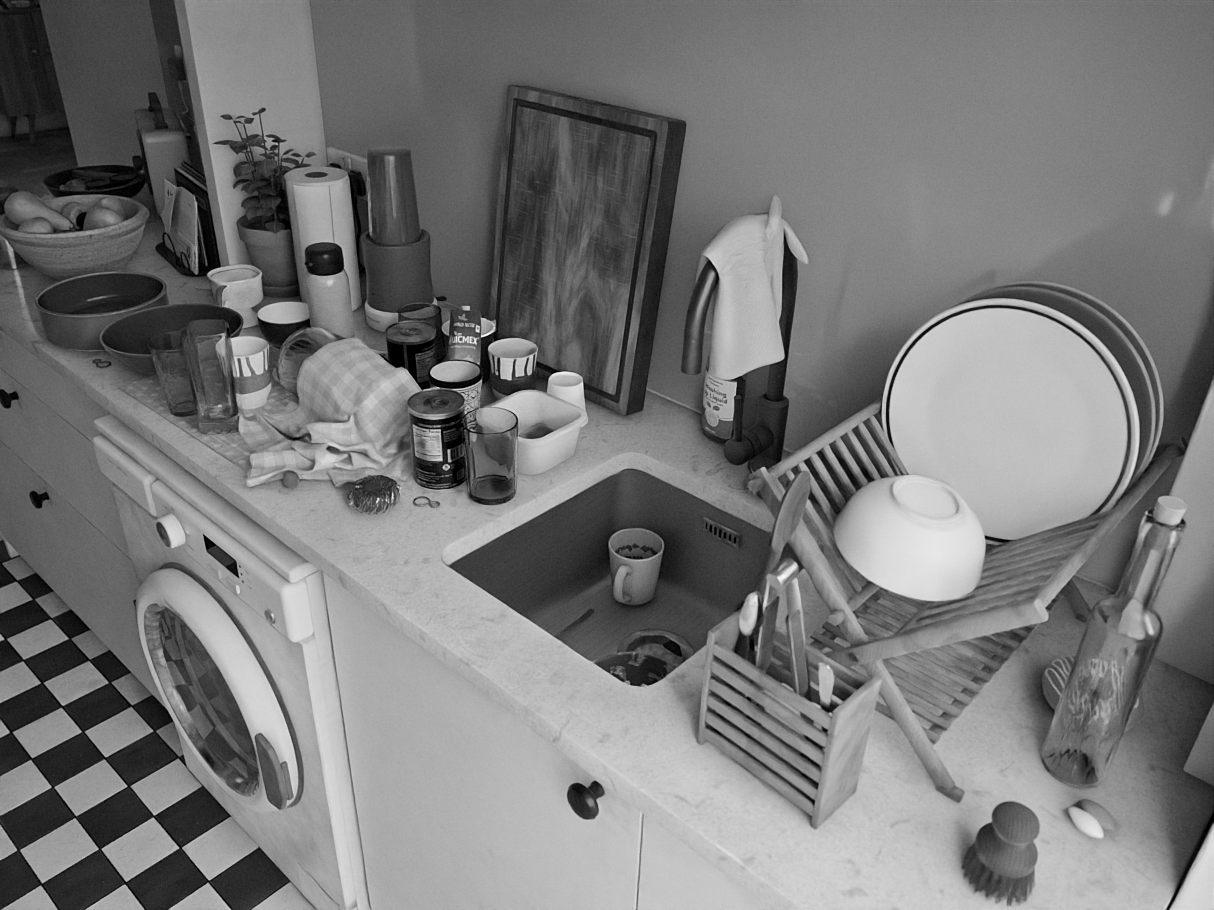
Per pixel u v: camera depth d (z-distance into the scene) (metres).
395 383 1.490
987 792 0.993
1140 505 1.215
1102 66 1.072
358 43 1.922
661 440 1.575
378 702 1.394
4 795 2.055
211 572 1.514
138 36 2.616
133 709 2.269
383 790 1.499
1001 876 0.878
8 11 5.977
